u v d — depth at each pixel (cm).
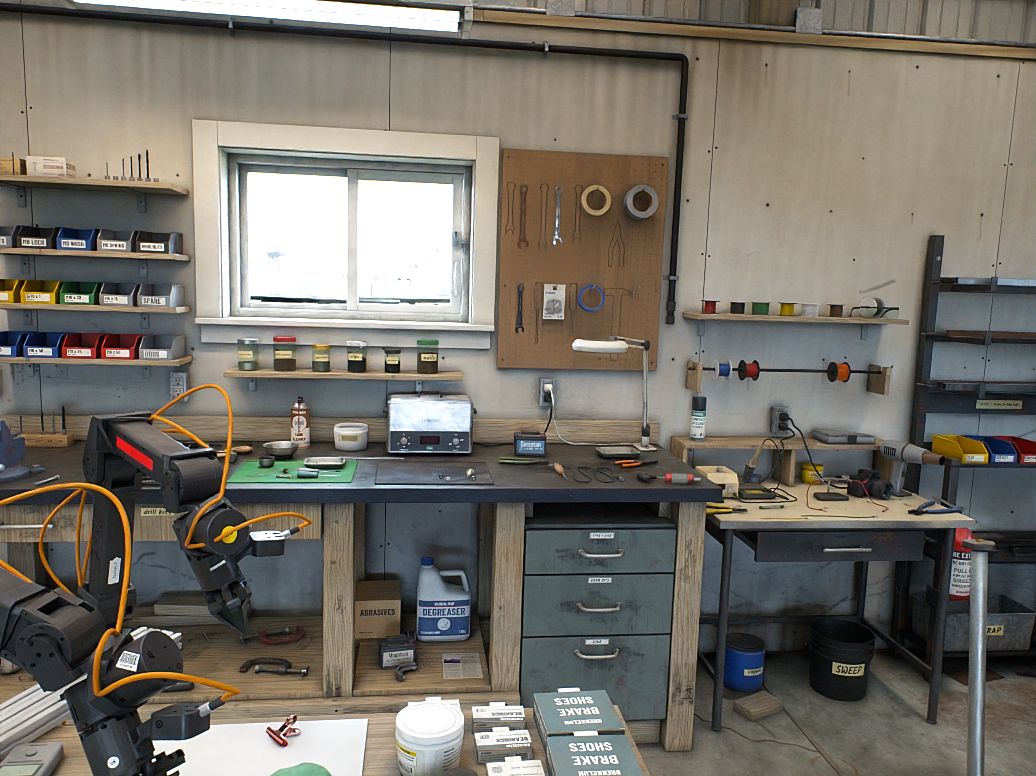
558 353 311.0
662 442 323.8
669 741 267.0
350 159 305.0
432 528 316.8
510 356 308.9
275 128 288.4
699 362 321.2
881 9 330.4
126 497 133.2
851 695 304.1
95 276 289.2
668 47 303.3
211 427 297.1
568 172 302.3
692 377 314.1
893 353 330.9
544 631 256.6
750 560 335.4
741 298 319.8
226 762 119.7
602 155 305.6
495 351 310.5
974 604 148.0
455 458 282.2
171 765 91.5
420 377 293.3
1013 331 315.5
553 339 310.1
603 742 121.2
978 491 344.0
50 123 280.8
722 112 309.0
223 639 283.6
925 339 326.3
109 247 270.9
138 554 304.1
